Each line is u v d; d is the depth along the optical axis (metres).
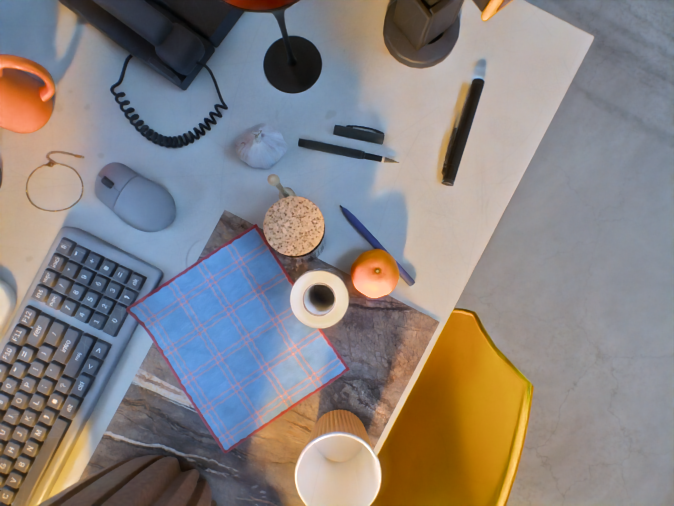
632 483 1.155
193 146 0.435
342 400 0.424
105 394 0.427
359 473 0.386
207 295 0.426
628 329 1.167
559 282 1.170
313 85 0.437
